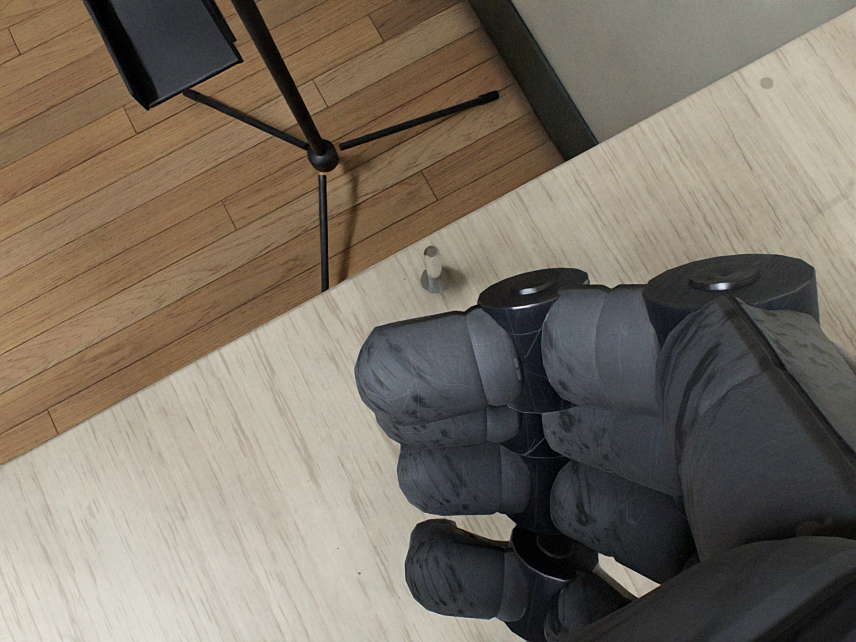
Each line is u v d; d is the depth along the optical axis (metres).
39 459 0.254
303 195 1.039
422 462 0.095
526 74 0.996
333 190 1.038
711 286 0.053
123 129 1.064
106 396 1.002
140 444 0.253
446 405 0.068
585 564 0.098
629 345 0.057
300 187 1.041
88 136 1.064
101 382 1.005
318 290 1.015
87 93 1.076
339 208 1.033
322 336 0.257
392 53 1.068
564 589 0.095
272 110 1.061
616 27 0.698
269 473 0.250
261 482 0.250
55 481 0.252
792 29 0.473
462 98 1.053
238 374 0.256
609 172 0.263
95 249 1.037
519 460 0.095
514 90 1.053
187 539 0.247
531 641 0.100
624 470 0.076
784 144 0.262
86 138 1.064
